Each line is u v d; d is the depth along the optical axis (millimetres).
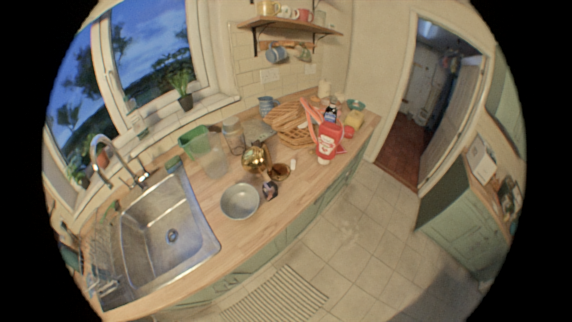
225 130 494
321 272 901
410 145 2075
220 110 668
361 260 926
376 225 1148
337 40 960
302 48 678
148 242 398
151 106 494
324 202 947
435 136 1350
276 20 387
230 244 333
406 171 1624
